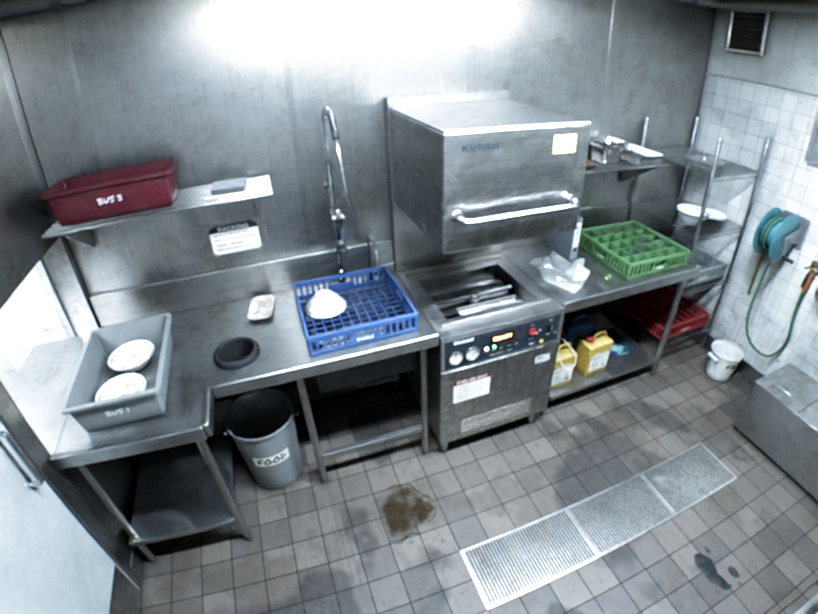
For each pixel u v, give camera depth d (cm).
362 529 204.4
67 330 203.5
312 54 186.0
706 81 264.7
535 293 227.3
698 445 236.2
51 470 134.1
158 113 175.1
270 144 199.0
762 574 166.4
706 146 278.6
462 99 213.9
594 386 284.8
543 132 163.4
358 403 278.9
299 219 221.7
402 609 170.8
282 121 195.9
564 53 225.4
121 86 164.1
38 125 157.6
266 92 187.3
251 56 177.7
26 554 106.6
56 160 167.1
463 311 233.2
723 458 226.3
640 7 225.4
